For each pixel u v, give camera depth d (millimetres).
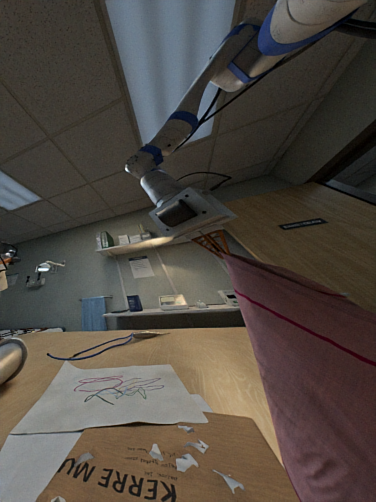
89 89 843
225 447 152
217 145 1240
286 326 134
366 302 748
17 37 660
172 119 320
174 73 813
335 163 1084
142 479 132
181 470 136
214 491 120
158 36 692
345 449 91
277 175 1542
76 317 1432
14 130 1005
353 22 161
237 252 1249
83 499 122
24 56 712
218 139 1191
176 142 334
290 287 151
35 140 1077
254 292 162
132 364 367
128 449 159
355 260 859
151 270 1439
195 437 165
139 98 903
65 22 635
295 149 1283
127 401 232
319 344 119
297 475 101
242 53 254
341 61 823
